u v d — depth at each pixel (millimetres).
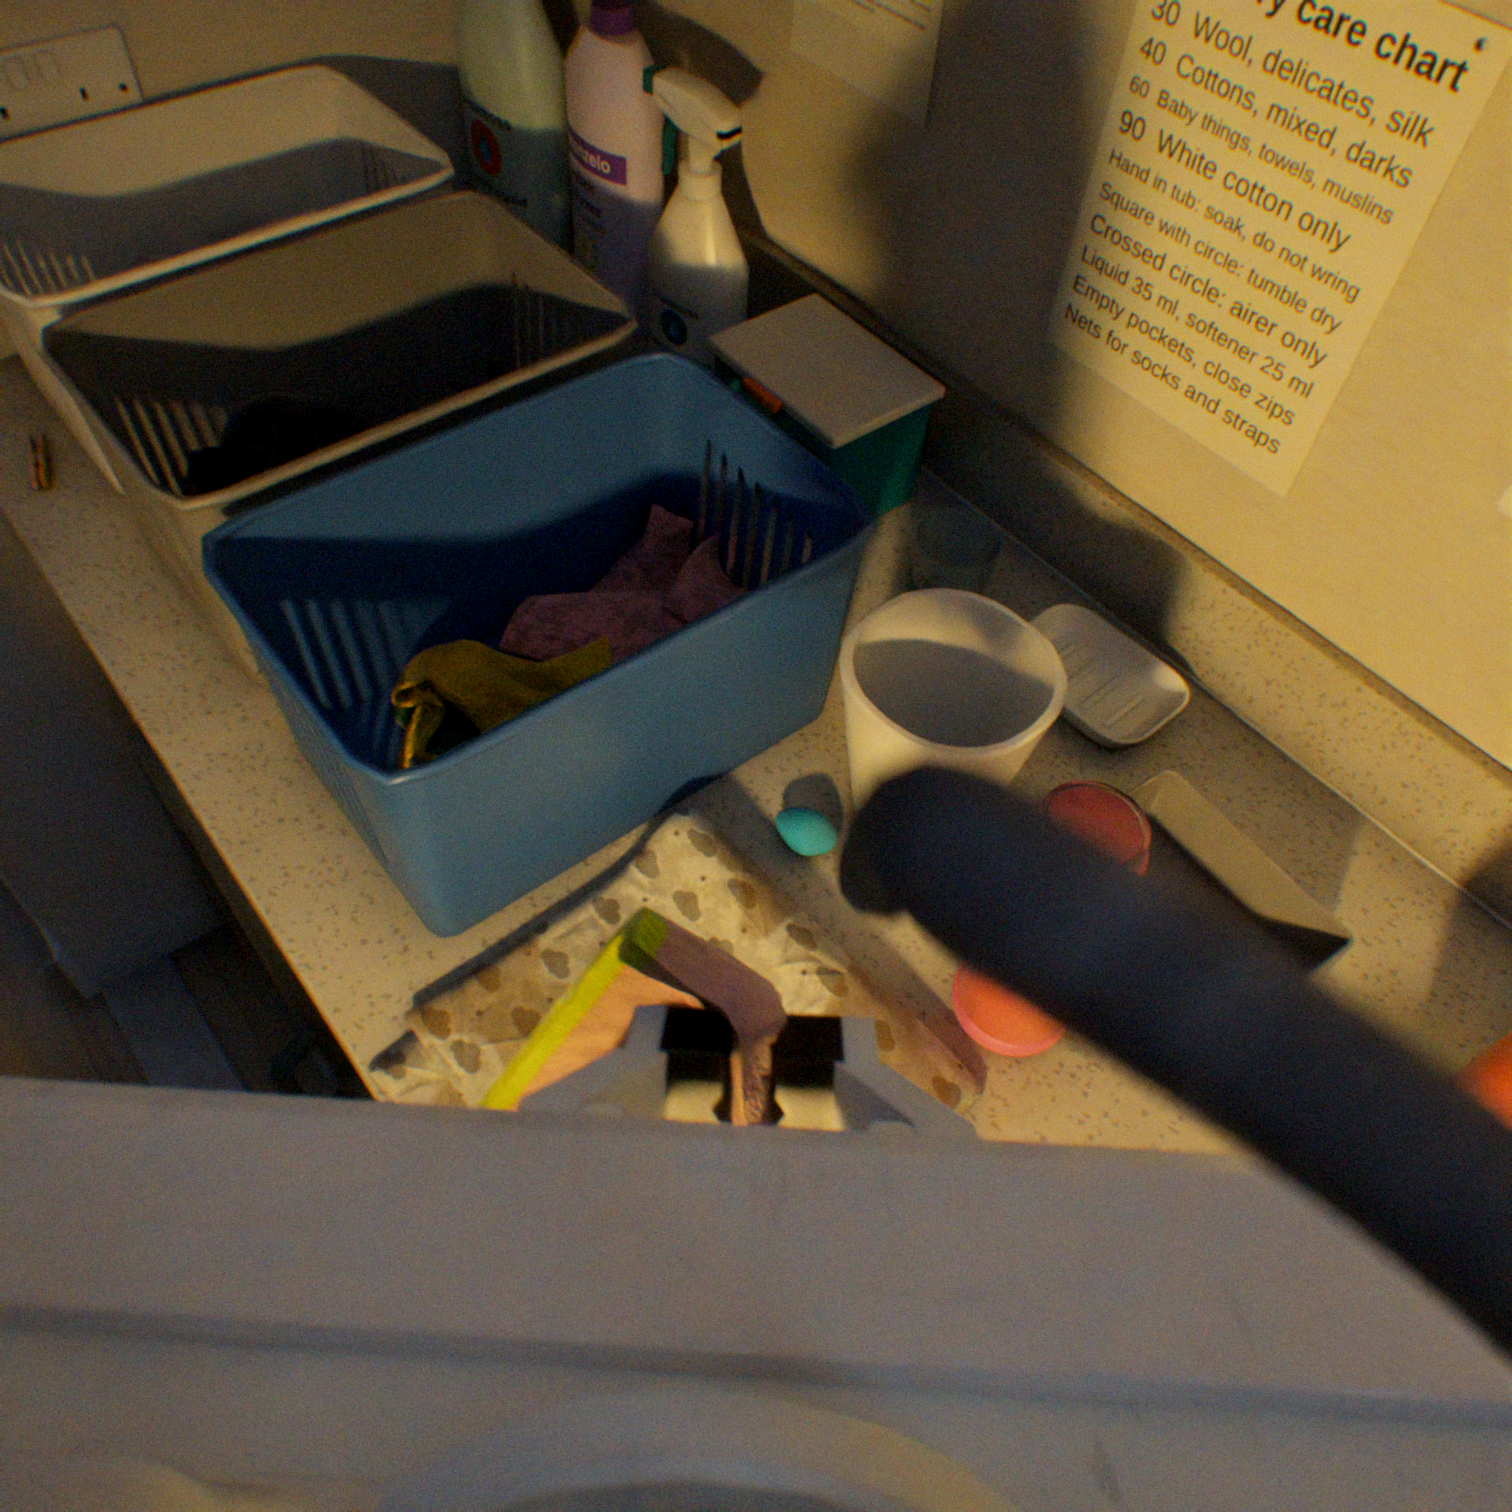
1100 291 831
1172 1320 114
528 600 842
